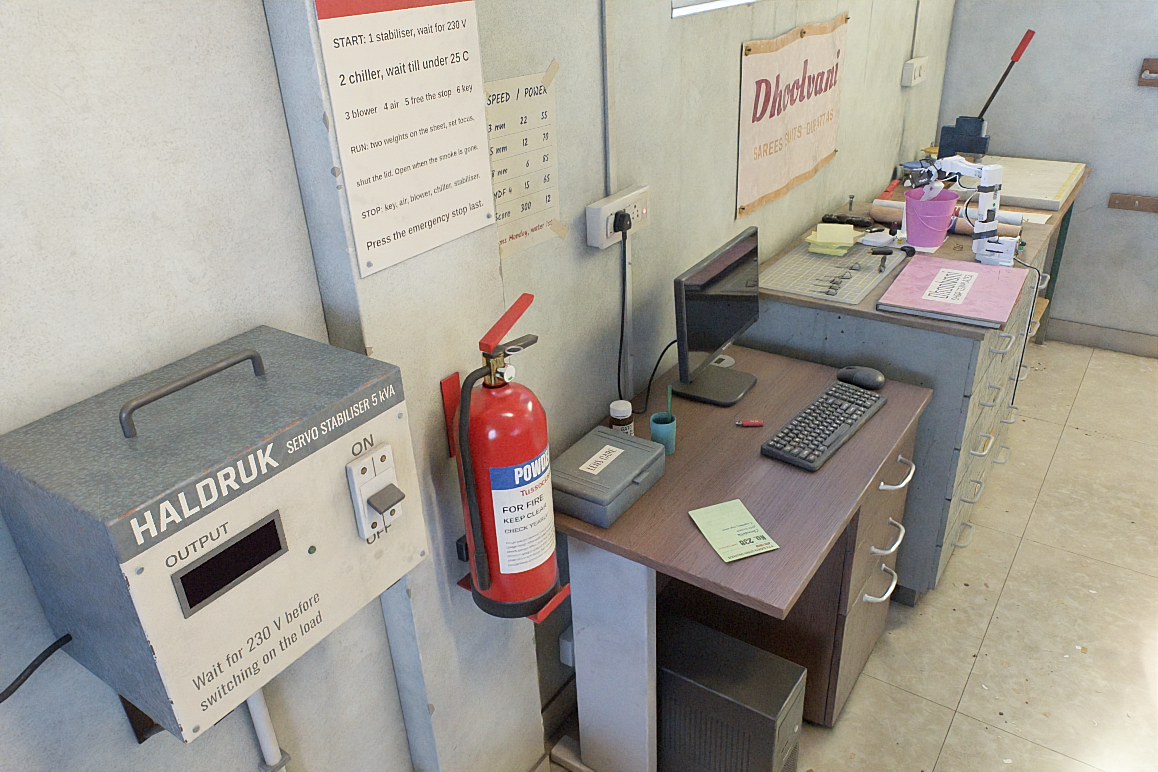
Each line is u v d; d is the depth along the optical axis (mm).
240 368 1019
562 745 2021
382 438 1009
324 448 938
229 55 1019
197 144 1013
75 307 941
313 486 938
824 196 2832
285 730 1358
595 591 1692
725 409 1955
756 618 2031
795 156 2524
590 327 1826
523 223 1554
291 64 1053
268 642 937
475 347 1398
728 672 1776
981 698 2136
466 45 1218
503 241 1519
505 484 1300
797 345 2287
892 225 2694
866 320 2147
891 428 1849
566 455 1687
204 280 1061
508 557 1364
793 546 1513
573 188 1657
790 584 1426
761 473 1719
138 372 1018
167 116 976
